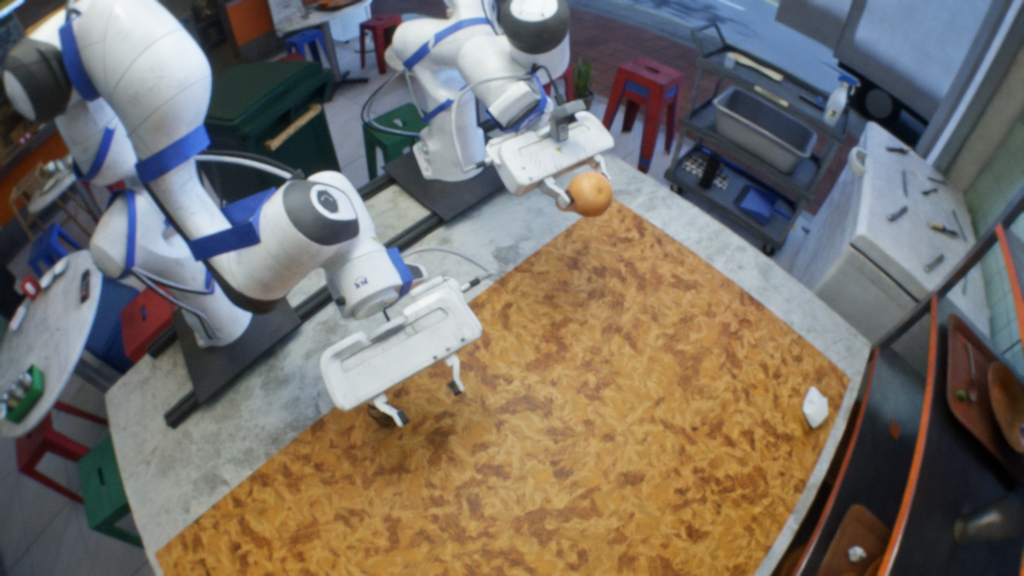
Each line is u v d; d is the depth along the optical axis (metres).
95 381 0.946
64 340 0.691
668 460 0.635
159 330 1.070
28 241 1.978
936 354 0.537
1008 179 0.797
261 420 0.643
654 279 0.861
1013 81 0.683
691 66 3.367
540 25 0.479
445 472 0.620
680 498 0.594
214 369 0.657
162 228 0.481
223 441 0.607
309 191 0.370
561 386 0.717
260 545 0.503
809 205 2.217
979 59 1.348
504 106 0.522
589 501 0.597
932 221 0.907
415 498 0.590
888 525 0.558
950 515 0.346
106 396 0.609
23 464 0.612
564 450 0.649
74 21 0.161
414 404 0.688
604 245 0.913
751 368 0.737
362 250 0.451
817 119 1.270
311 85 1.334
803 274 1.417
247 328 0.718
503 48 0.586
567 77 2.175
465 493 0.601
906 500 0.393
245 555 0.486
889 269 0.844
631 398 0.704
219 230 0.370
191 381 0.635
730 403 0.694
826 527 0.588
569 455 0.643
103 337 1.151
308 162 1.591
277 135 1.352
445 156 0.931
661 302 0.827
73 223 2.088
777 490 0.587
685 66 3.343
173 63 0.228
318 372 0.713
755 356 0.752
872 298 0.937
